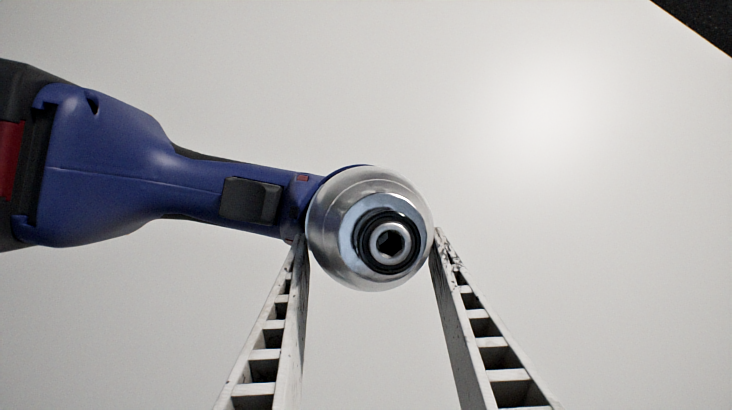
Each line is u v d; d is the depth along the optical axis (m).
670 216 0.536
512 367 0.125
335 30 0.591
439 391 0.475
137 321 0.485
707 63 0.596
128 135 0.193
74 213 0.175
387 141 0.551
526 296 0.505
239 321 0.488
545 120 0.565
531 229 0.526
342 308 0.495
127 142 0.192
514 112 0.567
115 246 0.505
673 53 0.598
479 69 0.582
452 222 0.526
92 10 0.587
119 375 0.469
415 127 0.557
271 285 0.499
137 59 0.570
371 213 0.133
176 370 0.473
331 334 0.487
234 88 0.563
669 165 0.554
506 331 0.129
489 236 0.522
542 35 0.599
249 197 0.194
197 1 0.596
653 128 0.567
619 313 0.503
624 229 0.530
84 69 0.564
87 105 0.173
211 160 0.215
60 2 0.589
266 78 0.569
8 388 0.463
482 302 0.140
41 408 0.459
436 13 0.603
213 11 0.593
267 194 0.192
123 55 0.571
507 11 0.608
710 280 0.517
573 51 0.594
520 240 0.522
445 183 0.538
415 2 0.607
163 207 0.208
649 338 0.497
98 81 0.560
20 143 0.163
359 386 0.474
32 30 0.576
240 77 0.568
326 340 0.486
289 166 0.538
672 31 0.607
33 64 0.563
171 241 0.509
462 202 0.533
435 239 0.169
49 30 0.577
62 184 0.168
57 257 0.500
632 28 0.607
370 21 0.596
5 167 0.158
